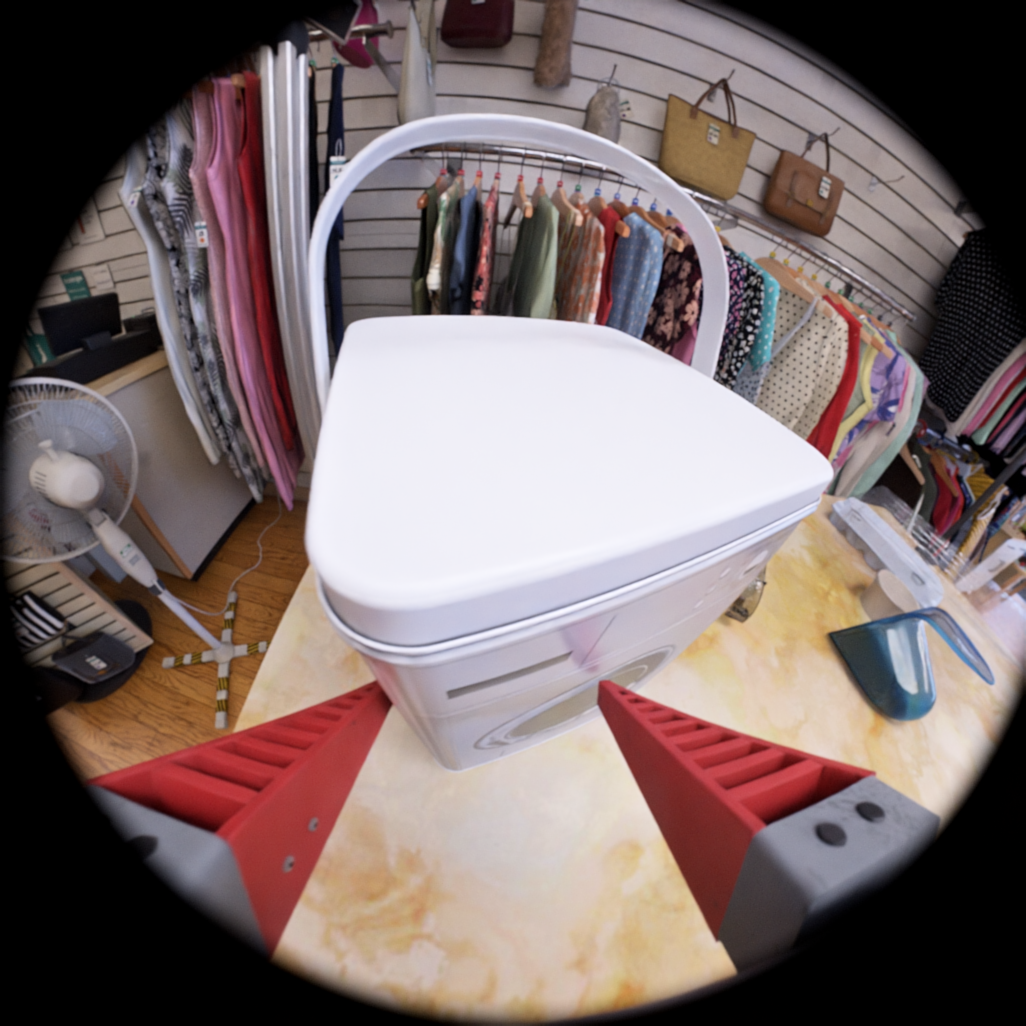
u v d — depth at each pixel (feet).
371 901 0.393
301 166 0.408
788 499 0.266
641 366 0.466
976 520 2.688
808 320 2.030
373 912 0.377
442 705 0.236
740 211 1.803
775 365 2.424
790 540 1.590
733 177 2.048
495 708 0.300
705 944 0.359
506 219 2.343
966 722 0.708
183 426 2.962
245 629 3.259
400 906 0.398
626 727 0.270
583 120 2.033
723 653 1.020
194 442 3.194
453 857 0.502
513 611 0.168
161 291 1.627
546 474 0.210
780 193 2.071
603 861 0.522
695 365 0.552
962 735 0.669
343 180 0.203
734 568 0.325
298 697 0.712
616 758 0.735
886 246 2.285
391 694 0.233
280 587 3.858
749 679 0.939
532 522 0.175
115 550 1.552
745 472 0.262
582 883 0.480
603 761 0.727
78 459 1.156
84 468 1.167
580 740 0.770
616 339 0.600
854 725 0.772
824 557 1.516
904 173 1.721
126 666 2.084
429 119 0.196
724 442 0.303
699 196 1.782
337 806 0.171
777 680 0.934
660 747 0.203
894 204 1.962
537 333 0.523
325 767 0.169
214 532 3.739
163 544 2.778
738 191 2.310
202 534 3.489
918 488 2.711
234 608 3.378
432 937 0.361
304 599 0.950
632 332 1.998
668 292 1.936
